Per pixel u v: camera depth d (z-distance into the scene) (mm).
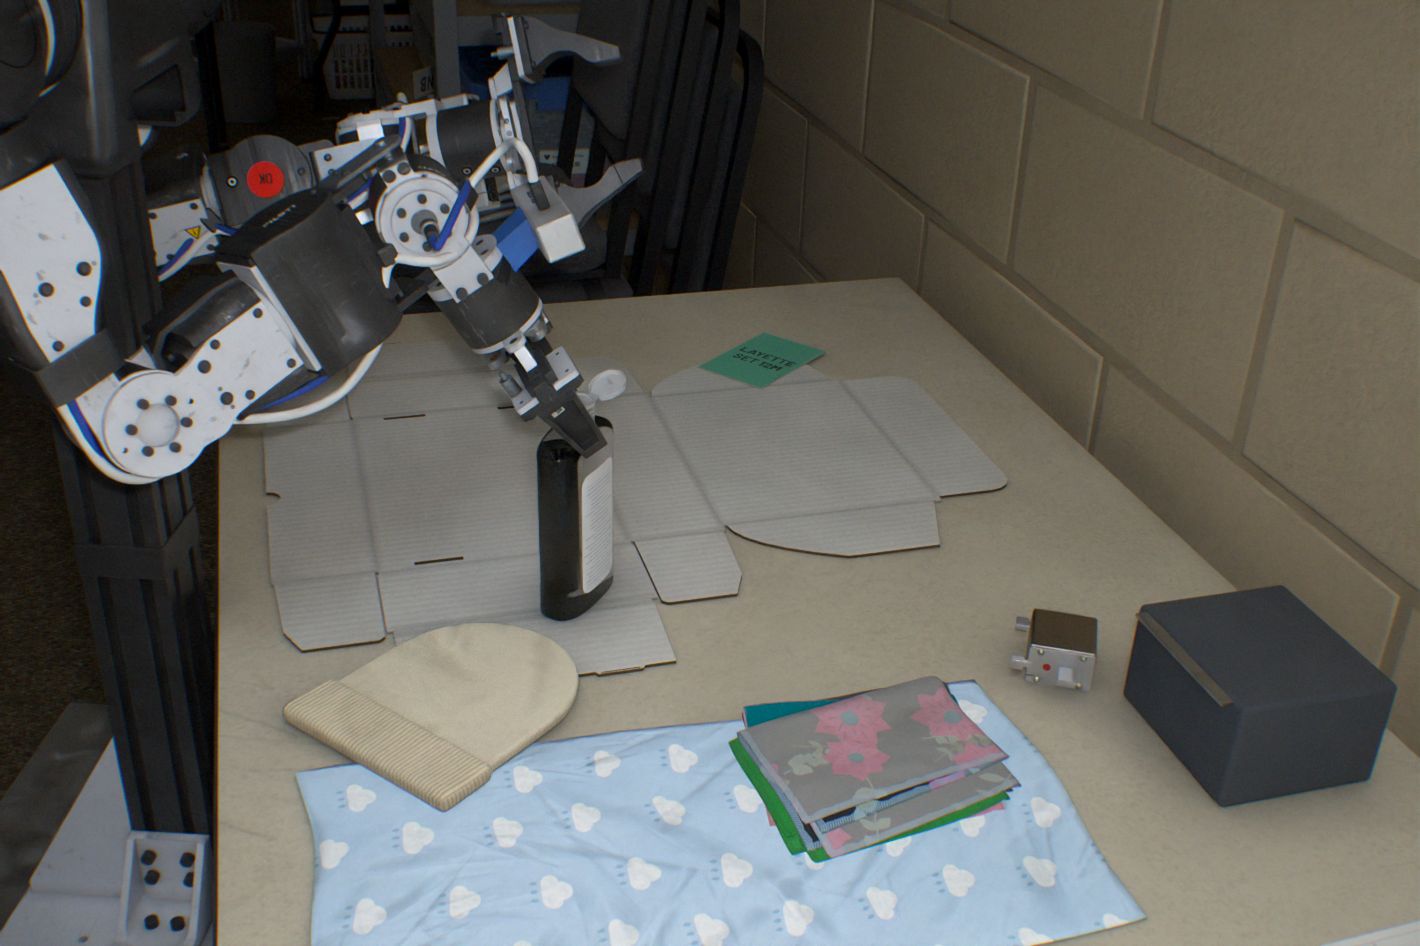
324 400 909
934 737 941
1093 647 1016
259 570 1123
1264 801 926
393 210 898
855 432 1352
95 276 787
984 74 1519
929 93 1650
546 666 1006
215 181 1087
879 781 904
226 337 830
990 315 1563
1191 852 883
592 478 1034
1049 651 1014
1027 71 1437
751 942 808
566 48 1107
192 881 1145
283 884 837
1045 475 1297
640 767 933
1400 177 972
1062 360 1426
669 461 1291
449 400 1384
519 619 1072
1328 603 1087
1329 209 1041
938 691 974
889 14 1732
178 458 824
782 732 937
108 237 915
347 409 1362
